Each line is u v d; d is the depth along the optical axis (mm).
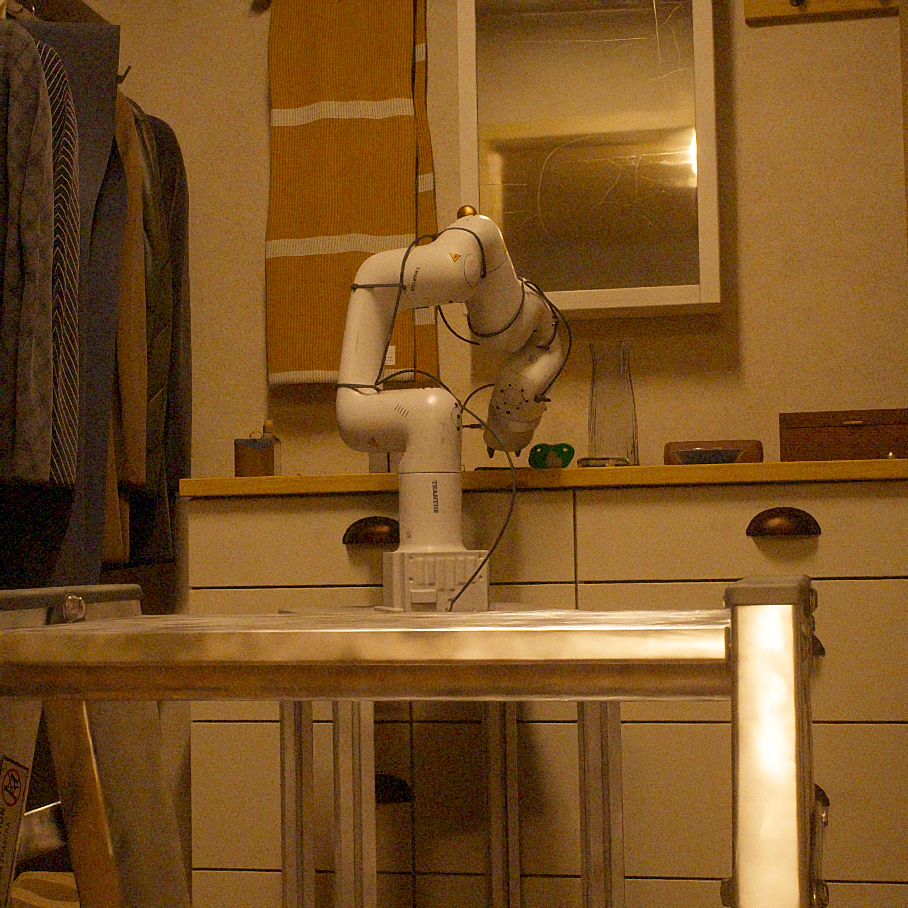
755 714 692
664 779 2340
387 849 2411
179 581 2912
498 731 2302
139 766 981
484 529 2407
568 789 2365
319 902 2427
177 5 2965
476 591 2022
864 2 2713
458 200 2849
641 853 2341
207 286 2928
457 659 739
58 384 2272
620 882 1877
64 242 2279
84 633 786
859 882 2291
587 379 2791
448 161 2855
